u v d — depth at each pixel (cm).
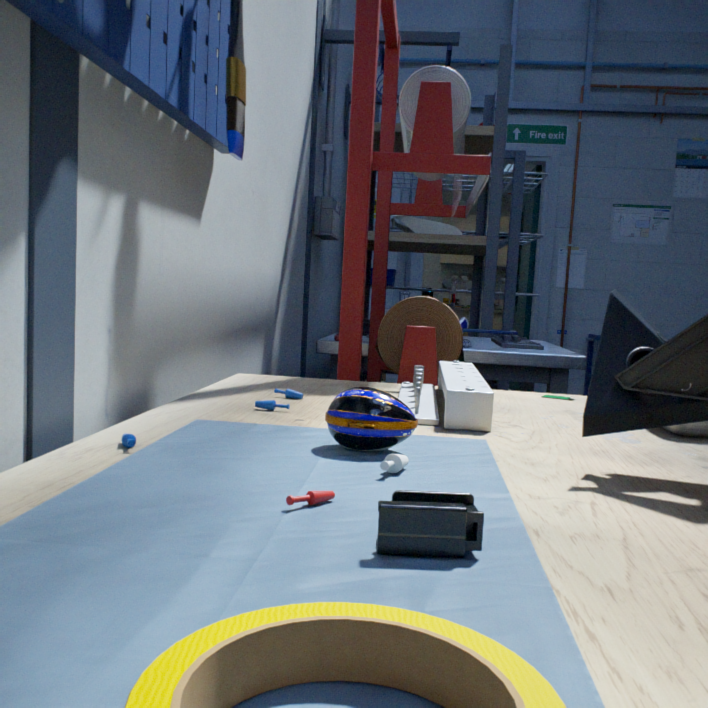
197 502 36.0
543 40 517.9
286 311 135.9
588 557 31.5
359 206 94.4
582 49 515.9
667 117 514.7
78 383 54.2
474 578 28.1
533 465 48.7
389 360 103.4
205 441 50.2
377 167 96.9
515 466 48.2
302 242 148.8
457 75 97.5
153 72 58.6
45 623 22.6
